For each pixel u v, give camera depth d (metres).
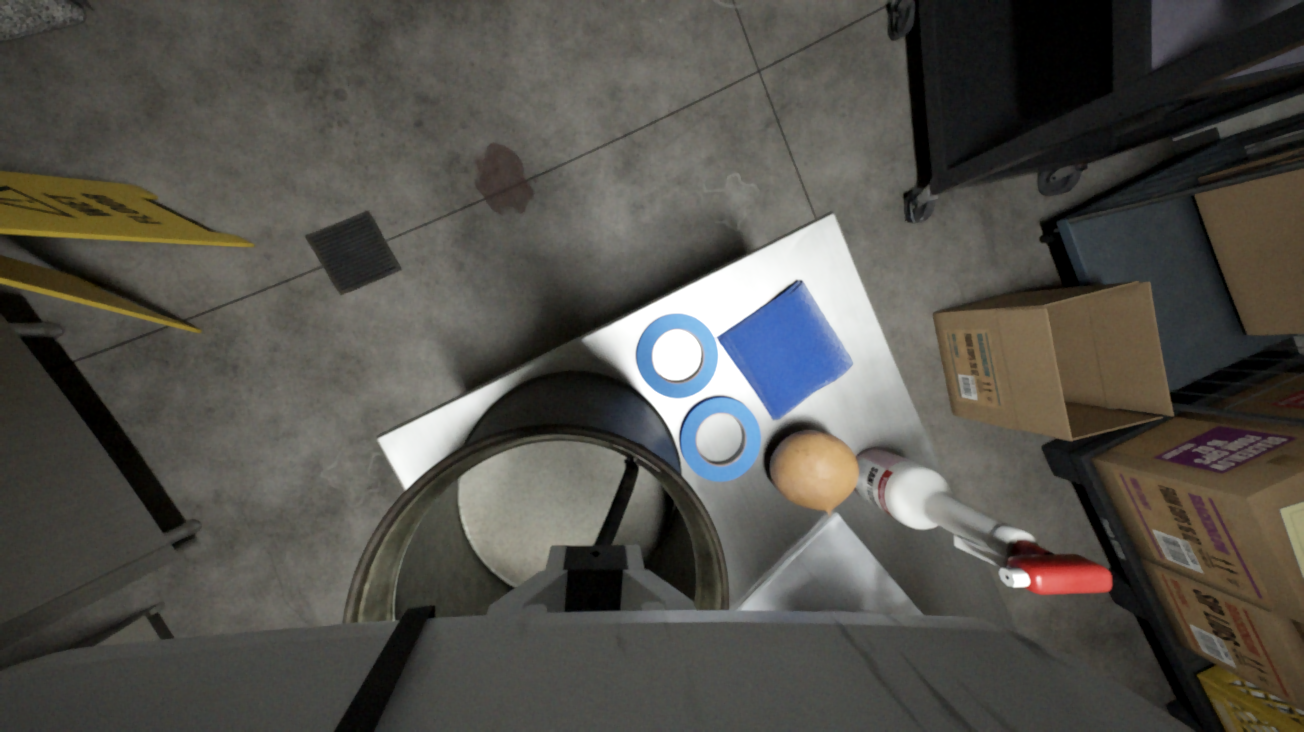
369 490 1.459
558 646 0.083
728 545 0.674
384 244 1.421
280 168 1.382
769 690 0.077
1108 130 1.499
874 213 1.628
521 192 1.468
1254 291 1.565
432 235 1.441
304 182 1.391
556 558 0.130
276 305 1.399
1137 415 1.398
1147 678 1.855
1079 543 1.797
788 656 0.085
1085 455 1.621
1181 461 1.470
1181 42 0.976
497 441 0.335
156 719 0.069
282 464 1.425
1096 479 1.629
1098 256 1.562
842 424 0.687
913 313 1.668
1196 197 1.569
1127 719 0.079
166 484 1.392
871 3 1.584
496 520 0.613
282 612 1.449
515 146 1.459
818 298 0.671
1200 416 1.605
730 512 0.672
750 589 0.682
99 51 1.323
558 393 0.521
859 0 1.578
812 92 1.575
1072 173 1.587
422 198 1.432
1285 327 1.552
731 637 0.088
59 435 1.172
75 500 1.141
